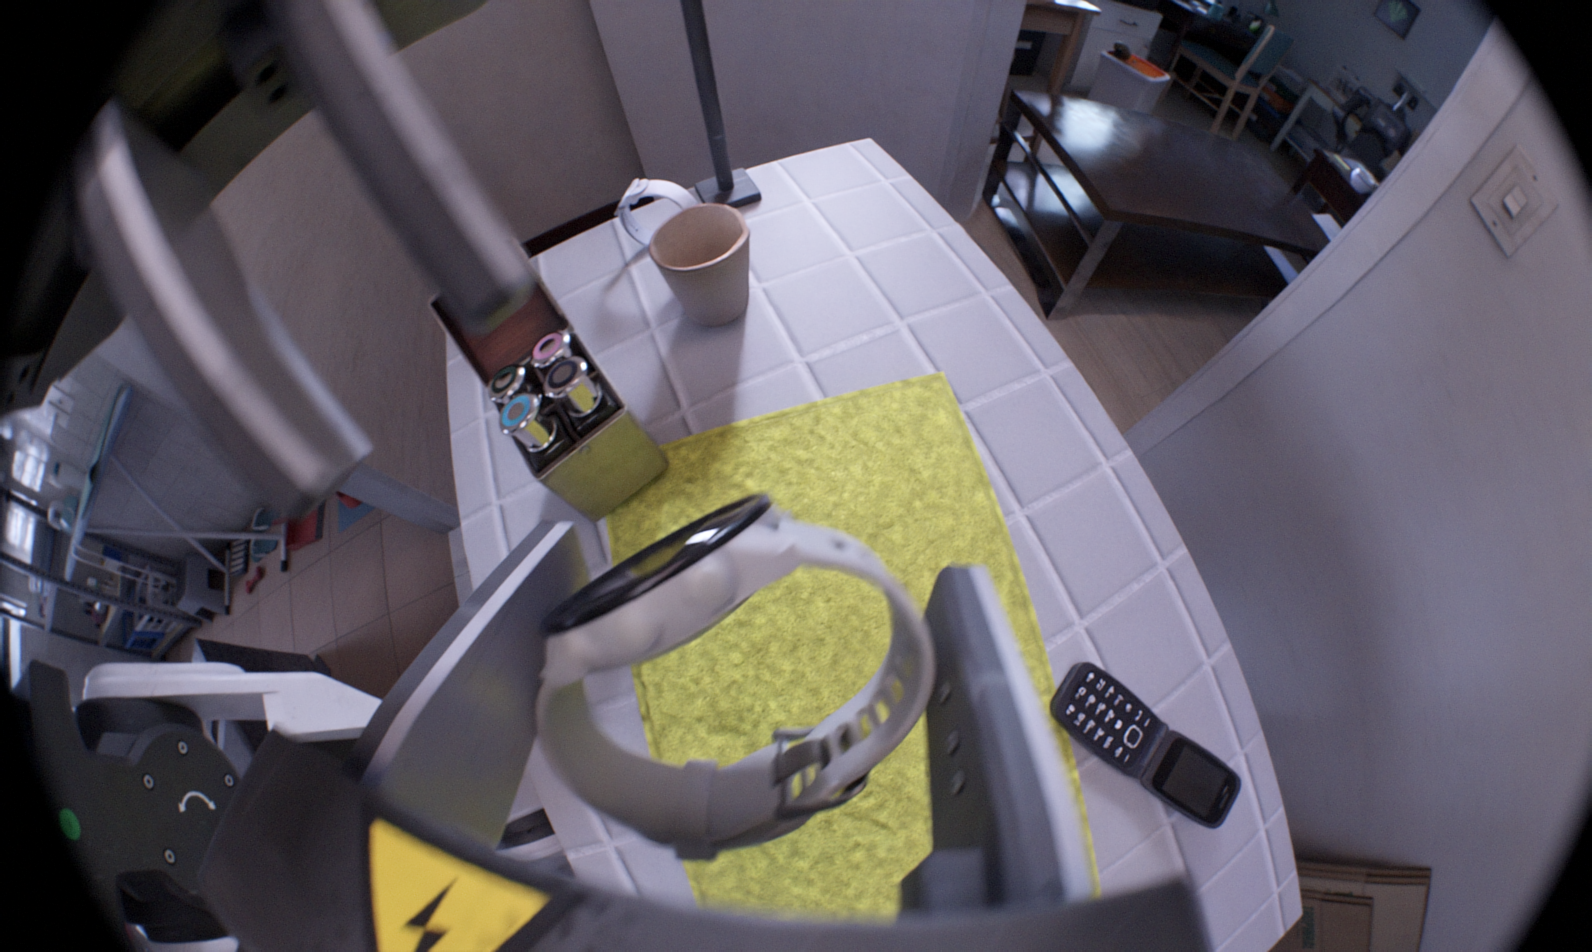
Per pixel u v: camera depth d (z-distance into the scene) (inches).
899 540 13.27
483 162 39.50
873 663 12.25
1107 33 55.16
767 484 13.84
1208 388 26.58
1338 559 19.30
